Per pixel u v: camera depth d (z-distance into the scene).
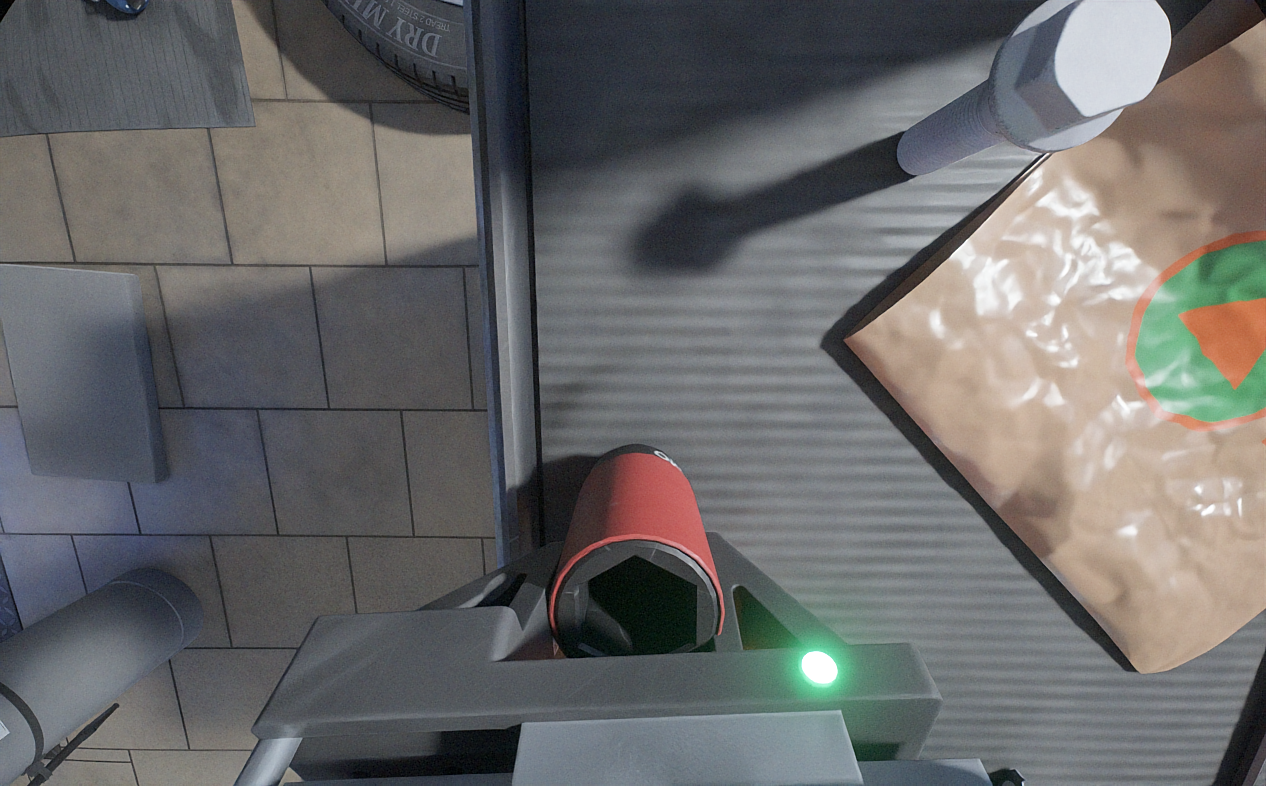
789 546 0.178
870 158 0.150
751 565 0.112
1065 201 0.150
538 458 0.174
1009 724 0.194
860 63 0.144
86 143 0.943
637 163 0.151
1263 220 0.141
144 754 1.253
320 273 0.990
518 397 0.151
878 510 0.175
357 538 1.116
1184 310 0.156
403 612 0.079
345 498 1.095
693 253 0.157
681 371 0.165
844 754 0.060
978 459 0.162
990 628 0.185
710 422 0.168
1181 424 0.164
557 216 0.154
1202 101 0.131
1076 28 0.088
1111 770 0.198
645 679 0.067
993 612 0.183
